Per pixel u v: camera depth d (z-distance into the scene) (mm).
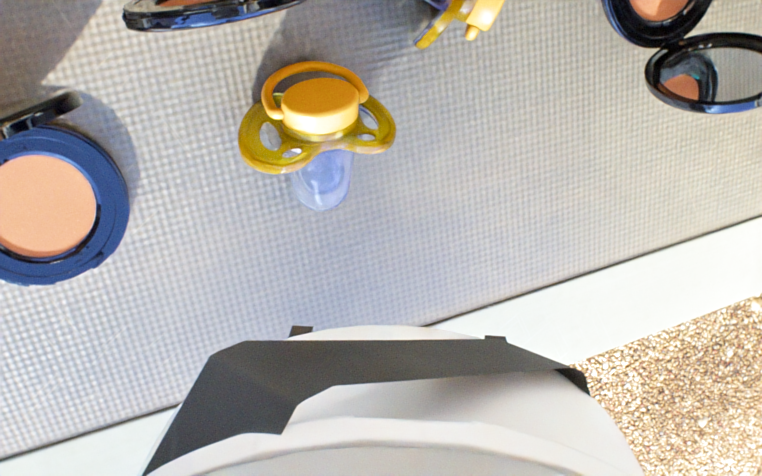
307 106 247
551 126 322
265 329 310
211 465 62
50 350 279
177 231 279
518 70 305
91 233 262
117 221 263
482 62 298
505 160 320
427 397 92
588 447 93
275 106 251
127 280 279
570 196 340
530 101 313
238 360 70
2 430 284
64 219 258
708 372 1845
